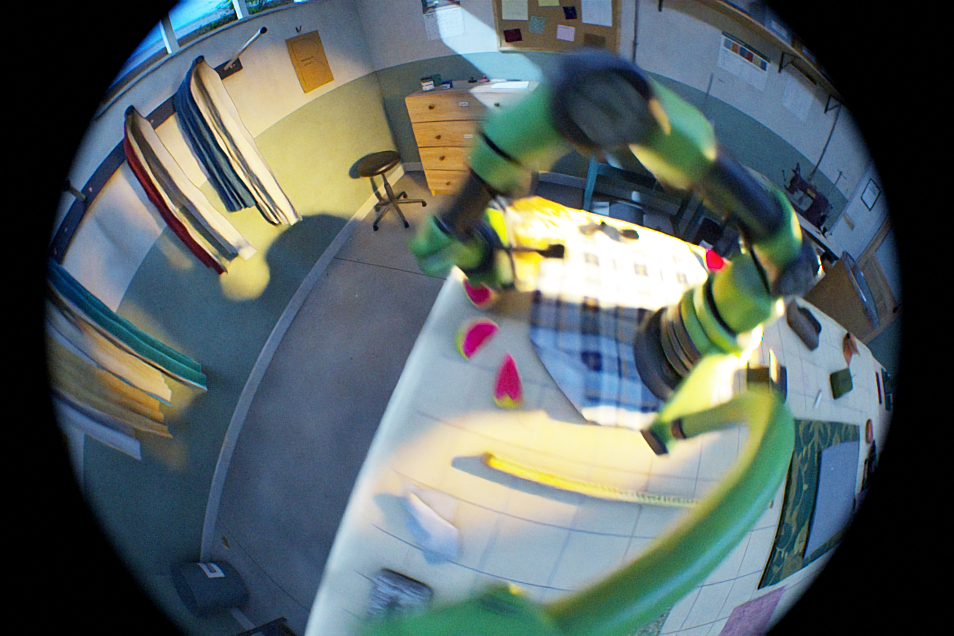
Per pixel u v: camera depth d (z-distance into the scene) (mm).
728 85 645
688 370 277
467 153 162
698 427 144
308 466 1123
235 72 545
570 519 279
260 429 1242
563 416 358
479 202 190
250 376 1336
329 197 1683
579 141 117
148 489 414
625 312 427
